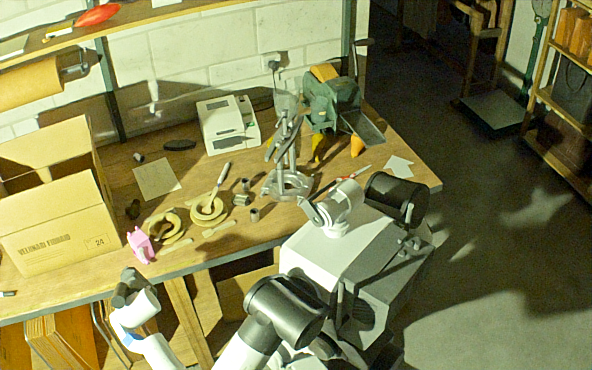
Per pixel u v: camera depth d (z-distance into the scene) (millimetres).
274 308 914
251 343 910
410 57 4367
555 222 2760
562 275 2444
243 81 2035
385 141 1760
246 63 2014
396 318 2307
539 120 3552
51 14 1504
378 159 1859
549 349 2095
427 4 3719
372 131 1803
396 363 1238
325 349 1262
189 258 1498
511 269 2504
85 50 1661
